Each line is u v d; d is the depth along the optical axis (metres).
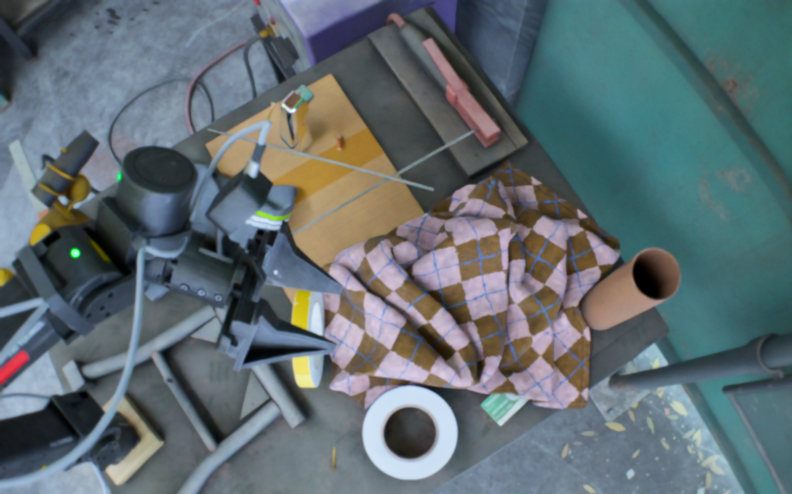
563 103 1.233
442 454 0.675
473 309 0.723
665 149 0.984
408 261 0.705
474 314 0.721
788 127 0.678
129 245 0.427
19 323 0.374
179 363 0.746
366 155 0.813
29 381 1.466
